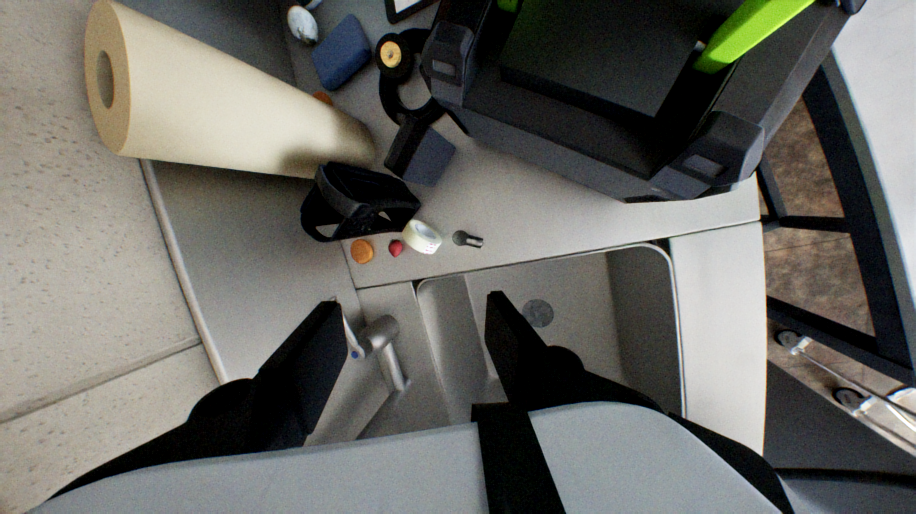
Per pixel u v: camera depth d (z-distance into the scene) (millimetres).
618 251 376
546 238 269
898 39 166
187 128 145
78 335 143
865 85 180
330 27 315
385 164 230
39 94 142
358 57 290
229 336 217
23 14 138
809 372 825
